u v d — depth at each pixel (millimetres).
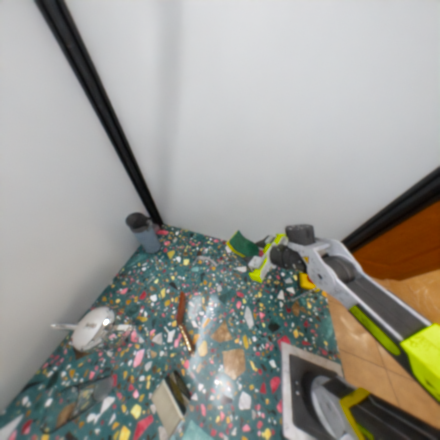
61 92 354
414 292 1327
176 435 376
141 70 352
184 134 433
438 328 186
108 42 334
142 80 366
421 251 1045
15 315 370
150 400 412
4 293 343
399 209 372
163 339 502
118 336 454
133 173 570
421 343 175
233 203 578
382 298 218
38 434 378
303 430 371
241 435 378
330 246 302
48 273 411
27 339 405
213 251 749
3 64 278
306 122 328
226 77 314
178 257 720
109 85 398
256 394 424
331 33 240
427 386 163
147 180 633
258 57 280
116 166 532
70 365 456
